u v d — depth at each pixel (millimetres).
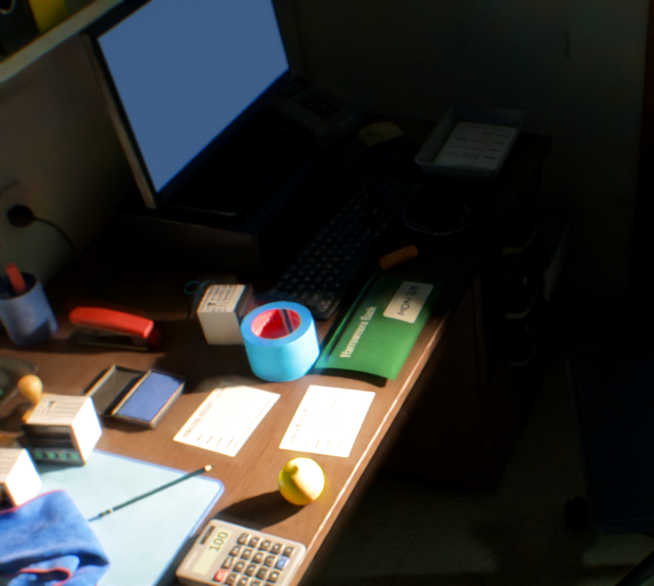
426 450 2349
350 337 1669
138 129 1605
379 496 2425
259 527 1411
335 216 1935
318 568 2277
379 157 2100
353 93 2607
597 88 2366
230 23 1792
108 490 1473
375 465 2455
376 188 2004
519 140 2160
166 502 1450
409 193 1990
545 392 2660
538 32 2323
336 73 2584
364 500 2418
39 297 1703
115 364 1672
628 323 2783
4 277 1717
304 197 1916
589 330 2836
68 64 1813
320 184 1967
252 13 1850
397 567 2267
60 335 1751
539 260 2353
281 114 2134
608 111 2395
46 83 1771
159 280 1855
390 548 2307
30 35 1370
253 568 1337
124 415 1575
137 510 1442
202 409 1592
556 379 2695
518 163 2091
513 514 2362
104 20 1509
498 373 2204
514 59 2389
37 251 1830
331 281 1790
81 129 1877
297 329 1609
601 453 1854
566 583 2211
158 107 1643
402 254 1836
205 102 1756
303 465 1402
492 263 2001
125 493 1467
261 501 1446
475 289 1969
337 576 2257
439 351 2116
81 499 1463
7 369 1683
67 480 1493
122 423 1580
